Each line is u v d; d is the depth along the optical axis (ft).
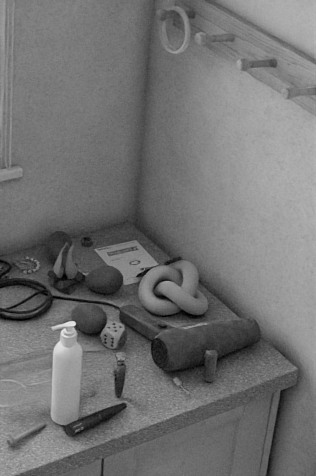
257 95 7.461
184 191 8.422
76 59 8.062
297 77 6.994
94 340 7.728
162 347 7.391
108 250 8.666
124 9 8.091
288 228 7.507
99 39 8.092
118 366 7.117
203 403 7.270
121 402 7.216
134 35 8.246
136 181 8.905
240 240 7.981
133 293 8.224
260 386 7.497
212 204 8.163
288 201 7.444
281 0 7.049
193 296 8.016
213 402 7.300
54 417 6.974
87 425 6.939
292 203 7.414
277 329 7.856
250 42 7.293
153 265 8.545
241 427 7.820
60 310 7.982
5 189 8.242
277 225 7.597
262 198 7.666
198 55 7.897
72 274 8.161
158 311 7.961
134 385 7.366
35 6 7.675
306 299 7.517
